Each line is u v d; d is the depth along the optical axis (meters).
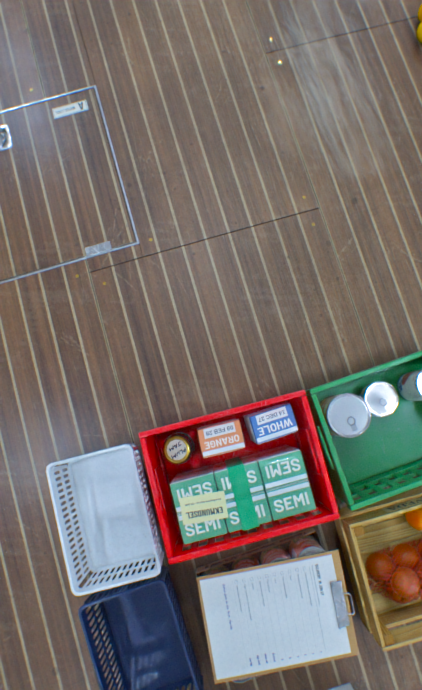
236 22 1.233
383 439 1.071
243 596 0.920
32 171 1.170
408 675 1.007
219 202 1.159
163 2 1.241
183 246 1.143
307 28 1.231
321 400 1.081
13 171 1.170
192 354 1.105
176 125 1.189
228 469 0.894
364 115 1.195
